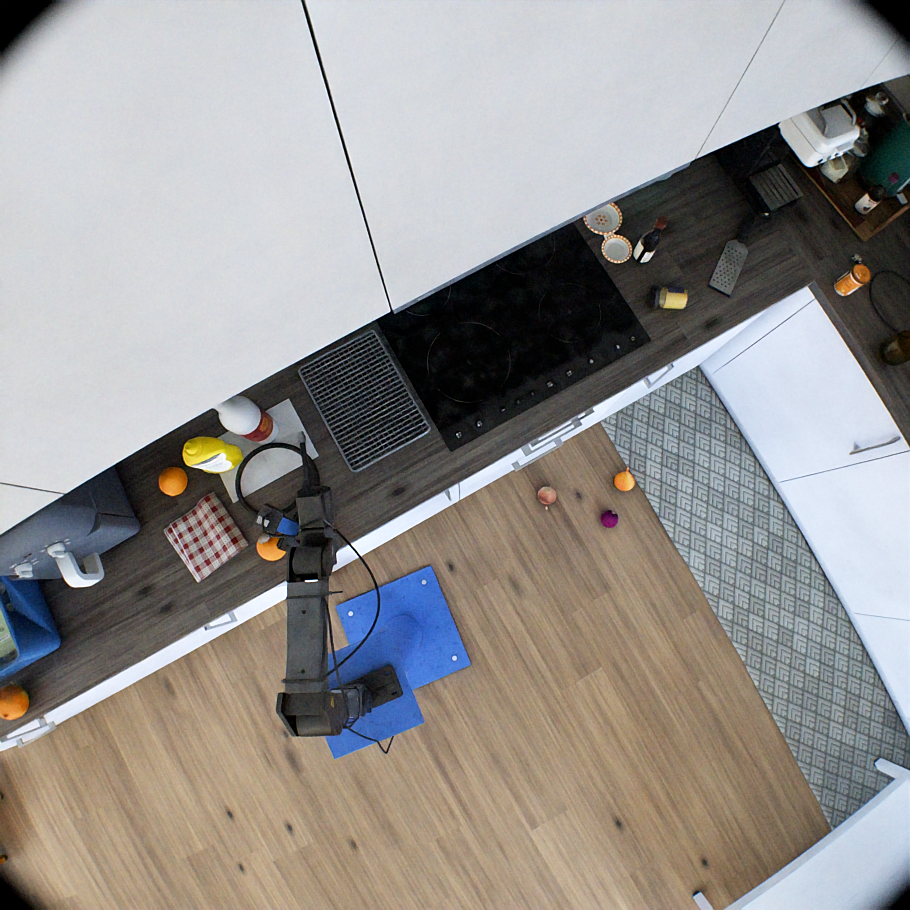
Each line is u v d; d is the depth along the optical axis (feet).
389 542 7.127
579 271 4.514
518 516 7.175
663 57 1.923
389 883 6.426
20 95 0.926
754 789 6.581
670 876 6.411
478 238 2.550
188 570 4.141
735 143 4.385
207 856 6.468
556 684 6.830
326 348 4.427
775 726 6.711
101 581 4.126
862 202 4.459
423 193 2.021
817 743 6.644
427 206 2.111
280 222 1.762
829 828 6.466
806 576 6.999
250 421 3.746
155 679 6.844
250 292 2.020
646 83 2.037
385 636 4.079
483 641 6.920
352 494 4.232
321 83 1.345
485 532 7.143
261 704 6.798
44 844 6.440
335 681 4.026
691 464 7.262
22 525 3.188
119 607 4.094
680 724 6.734
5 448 1.992
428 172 1.921
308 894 6.397
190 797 6.596
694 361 6.262
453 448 4.275
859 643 6.842
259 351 2.446
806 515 6.477
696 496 7.192
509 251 2.857
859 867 5.681
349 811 6.580
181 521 4.178
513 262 4.529
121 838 6.489
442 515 7.182
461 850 6.496
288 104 1.353
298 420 4.329
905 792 5.825
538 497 7.079
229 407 3.534
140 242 1.505
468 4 1.327
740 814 6.530
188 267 1.715
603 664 6.866
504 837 6.521
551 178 2.380
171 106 1.175
